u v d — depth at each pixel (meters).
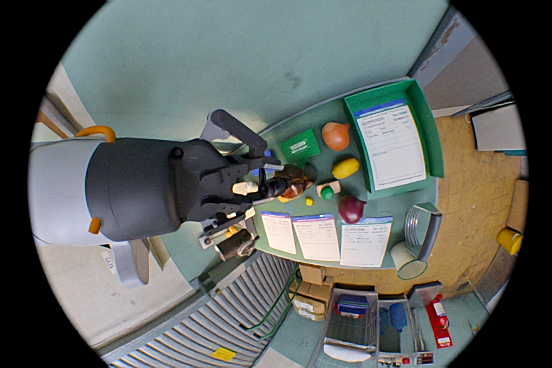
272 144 0.341
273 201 0.388
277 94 0.196
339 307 0.721
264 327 0.587
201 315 0.293
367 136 0.181
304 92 0.201
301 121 0.269
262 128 0.357
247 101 0.197
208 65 0.082
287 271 1.228
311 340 0.503
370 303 0.585
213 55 0.070
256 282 0.771
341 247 0.266
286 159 0.305
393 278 0.557
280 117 0.308
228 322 0.393
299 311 0.893
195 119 0.187
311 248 0.330
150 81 0.050
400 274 0.111
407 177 0.141
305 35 0.063
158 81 0.059
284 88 0.180
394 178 0.161
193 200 0.069
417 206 0.110
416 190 0.131
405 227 0.148
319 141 0.256
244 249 0.391
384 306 0.470
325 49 0.085
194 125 0.206
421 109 0.077
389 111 0.134
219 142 0.359
